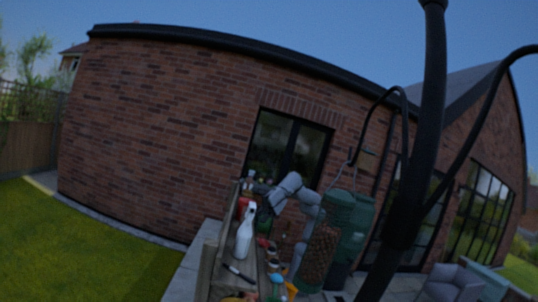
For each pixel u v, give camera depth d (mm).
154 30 2227
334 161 2740
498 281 1785
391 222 155
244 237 708
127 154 2452
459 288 1833
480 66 3836
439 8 123
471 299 1492
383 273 152
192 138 2523
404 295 2429
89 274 1383
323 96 2611
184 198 2611
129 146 2442
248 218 695
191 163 2563
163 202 2589
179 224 2649
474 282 1647
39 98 2320
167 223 2631
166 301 1060
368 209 2267
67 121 2248
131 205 2546
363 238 2304
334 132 2725
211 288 593
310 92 2588
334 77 2462
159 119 2444
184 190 2598
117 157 2439
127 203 2536
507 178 3426
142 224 2596
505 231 3778
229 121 2542
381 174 2750
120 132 2400
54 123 2789
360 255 2992
